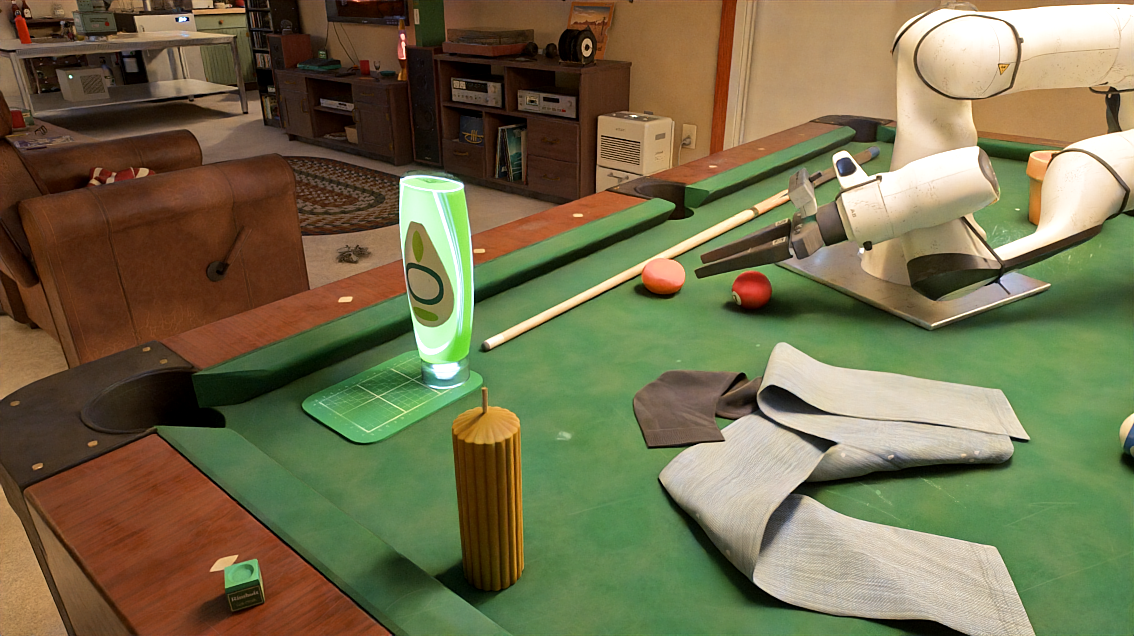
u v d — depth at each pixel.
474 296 1.033
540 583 0.567
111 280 2.184
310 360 0.837
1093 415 0.787
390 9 5.098
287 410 0.794
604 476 0.690
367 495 0.663
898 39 1.073
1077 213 0.948
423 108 4.887
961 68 0.917
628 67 4.040
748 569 0.554
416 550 0.599
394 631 0.472
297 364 0.823
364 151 5.316
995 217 1.449
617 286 1.116
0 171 2.032
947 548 0.598
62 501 0.588
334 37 5.829
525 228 1.238
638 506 0.651
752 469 0.694
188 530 0.558
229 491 0.600
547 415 0.786
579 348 0.929
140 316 2.281
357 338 0.878
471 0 4.751
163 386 0.787
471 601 0.550
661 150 3.843
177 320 2.377
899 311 1.013
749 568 0.553
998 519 0.634
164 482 0.611
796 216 1.023
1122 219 1.442
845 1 3.363
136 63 7.482
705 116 3.933
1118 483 0.679
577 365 0.888
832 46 3.466
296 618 0.482
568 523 0.630
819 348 0.930
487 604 0.548
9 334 2.660
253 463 0.638
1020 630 0.522
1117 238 1.334
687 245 1.247
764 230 1.044
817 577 0.568
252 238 2.500
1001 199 1.570
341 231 3.742
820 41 3.495
